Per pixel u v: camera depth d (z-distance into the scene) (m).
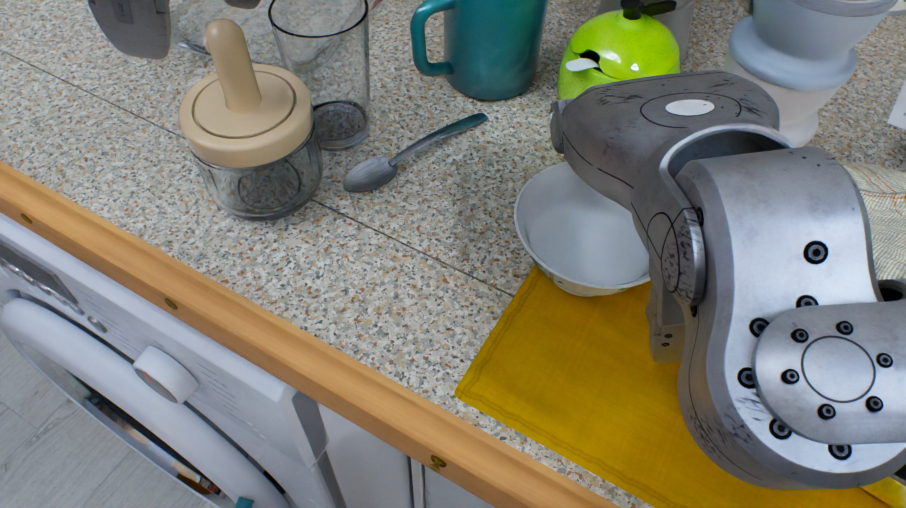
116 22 0.220
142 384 0.641
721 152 0.231
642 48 0.437
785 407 0.163
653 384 0.376
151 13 0.216
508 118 0.516
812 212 0.177
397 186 0.470
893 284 0.182
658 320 0.287
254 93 0.386
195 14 0.599
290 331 0.395
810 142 0.503
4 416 1.305
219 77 0.371
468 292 0.415
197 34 0.580
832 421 0.159
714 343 0.178
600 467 0.346
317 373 0.389
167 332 0.470
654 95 0.269
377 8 0.608
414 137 0.501
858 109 0.528
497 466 0.355
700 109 0.247
